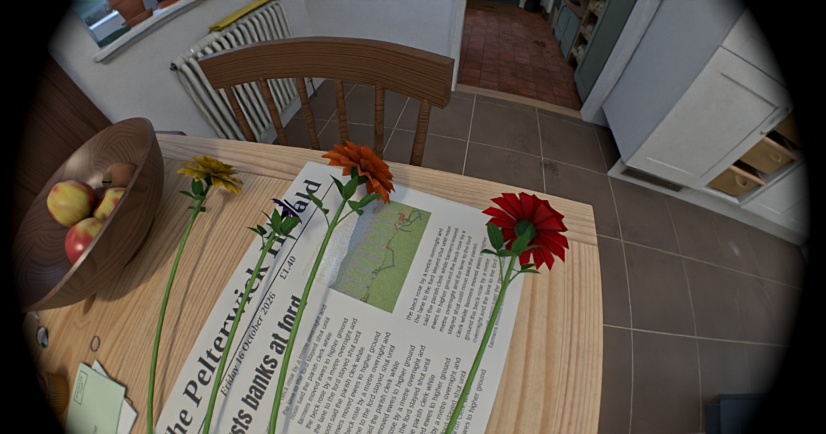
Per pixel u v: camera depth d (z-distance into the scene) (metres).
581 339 0.203
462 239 0.254
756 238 1.011
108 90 0.507
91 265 0.154
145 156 0.204
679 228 1.079
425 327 0.212
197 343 0.199
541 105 1.590
